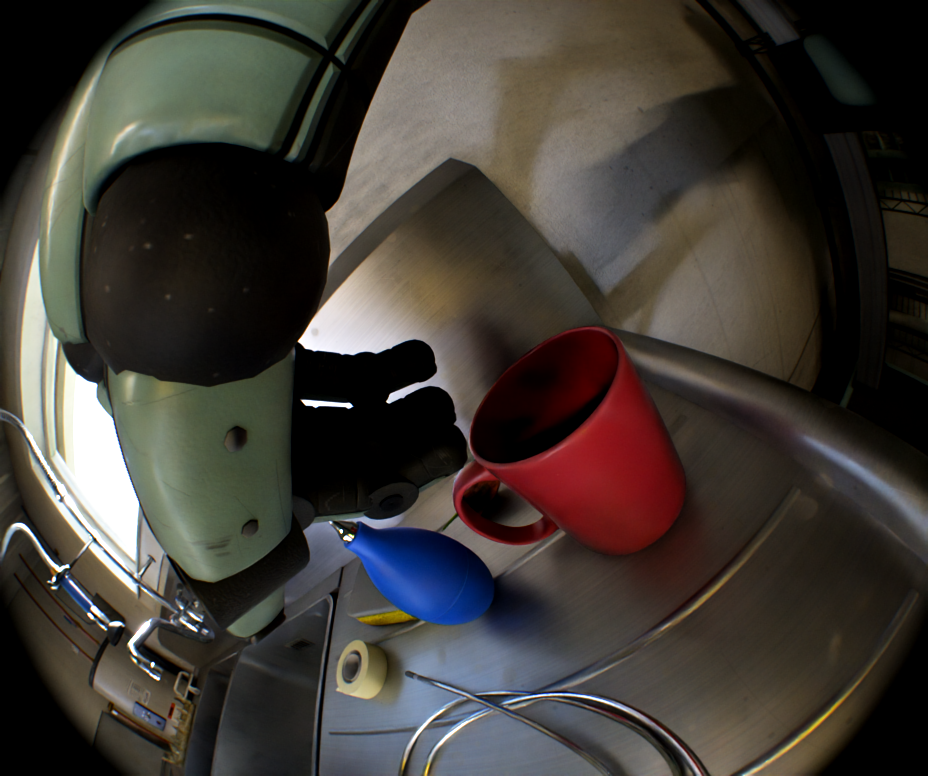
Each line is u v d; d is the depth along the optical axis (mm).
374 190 245
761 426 101
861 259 151
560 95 219
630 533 114
